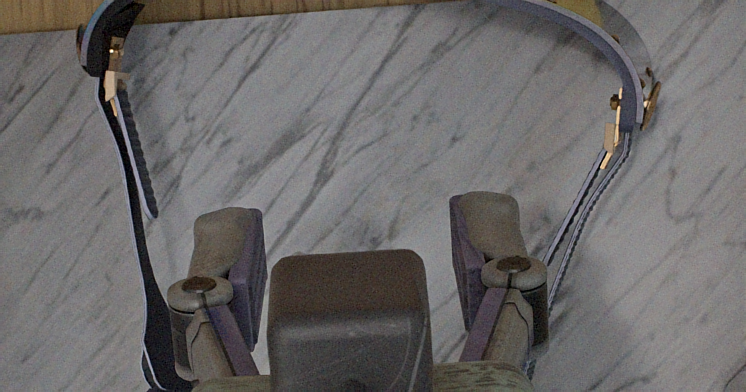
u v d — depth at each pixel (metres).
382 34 0.486
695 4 0.475
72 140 0.499
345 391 0.296
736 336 0.475
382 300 0.299
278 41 0.491
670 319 0.478
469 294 0.388
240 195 0.493
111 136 0.479
